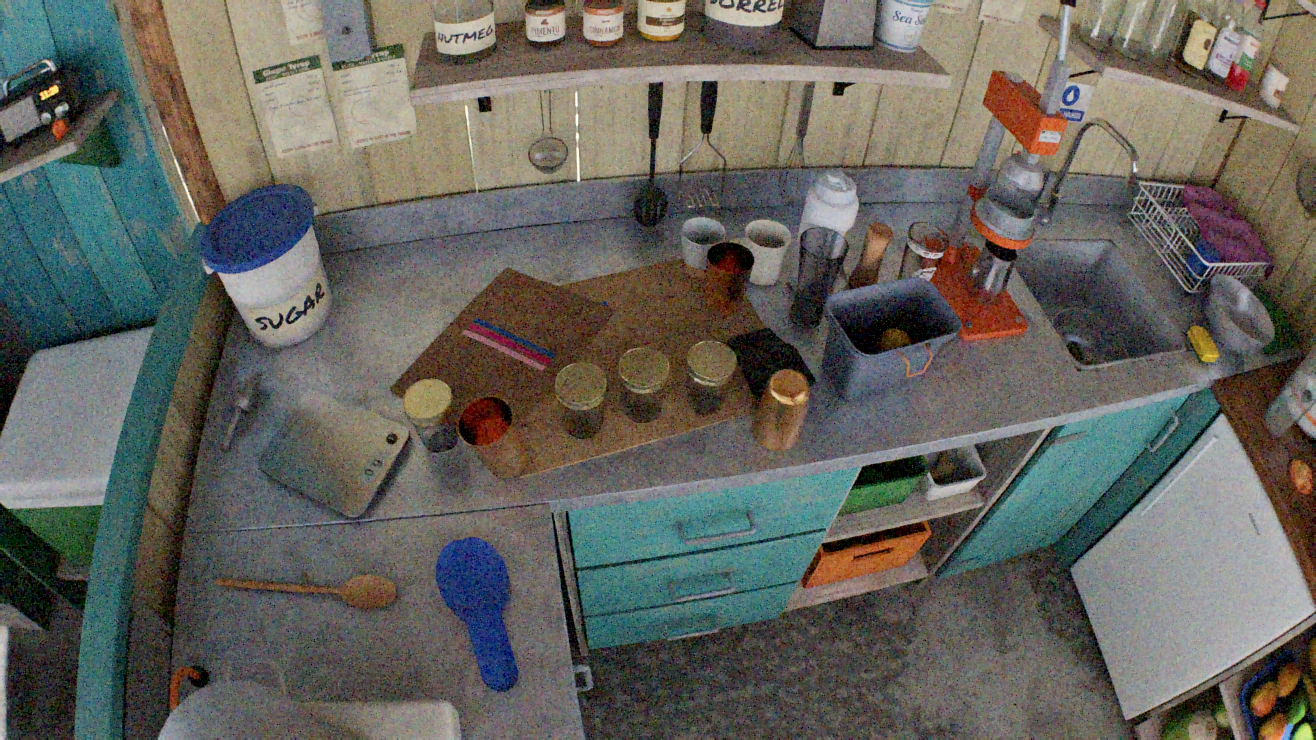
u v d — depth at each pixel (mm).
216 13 851
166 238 1212
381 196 1235
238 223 1005
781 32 1030
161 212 1160
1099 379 1160
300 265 1033
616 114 1209
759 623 1756
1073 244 1445
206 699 492
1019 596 1799
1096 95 1308
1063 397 1126
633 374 977
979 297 1237
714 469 1009
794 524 1225
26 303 1184
